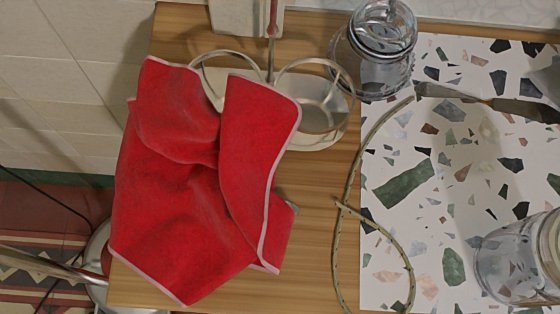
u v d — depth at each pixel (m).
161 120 0.459
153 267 0.439
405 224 0.474
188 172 0.480
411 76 0.529
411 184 0.488
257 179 0.450
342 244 0.466
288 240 0.453
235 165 0.439
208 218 0.450
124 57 0.669
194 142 0.463
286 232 0.449
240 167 0.441
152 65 0.472
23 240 1.333
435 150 0.501
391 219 0.475
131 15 0.573
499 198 0.488
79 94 0.793
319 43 0.538
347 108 0.502
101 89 0.771
